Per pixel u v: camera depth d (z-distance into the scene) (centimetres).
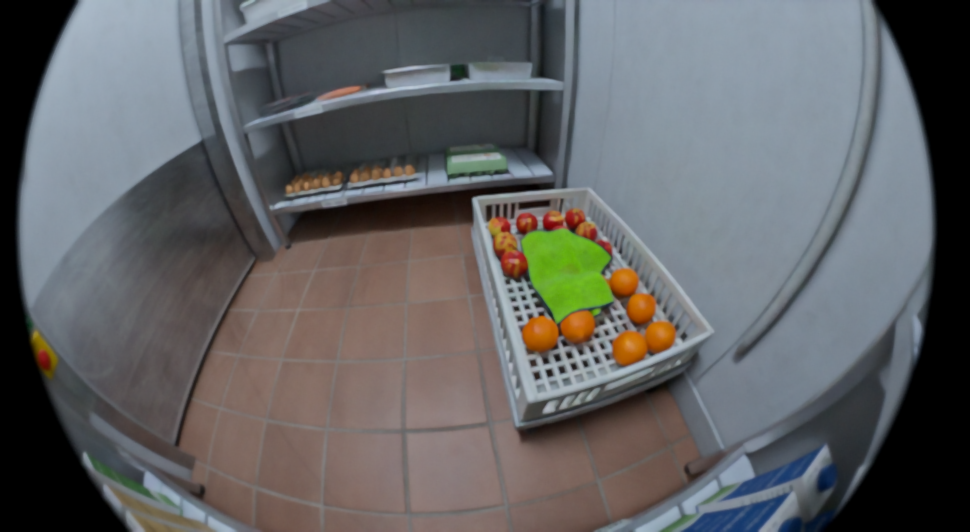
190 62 45.6
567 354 65.8
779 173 24.2
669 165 52.3
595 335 69.7
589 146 88.7
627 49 55.8
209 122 60.9
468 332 73.7
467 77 90.2
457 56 108.5
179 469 19.5
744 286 33.4
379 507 34.1
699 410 39.2
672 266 54.8
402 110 119.8
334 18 84.0
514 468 42.7
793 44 13.5
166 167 46.9
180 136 51.9
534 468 42.2
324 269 96.7
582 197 85.1
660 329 43.8
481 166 103.9
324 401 54.2
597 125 80.8
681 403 45.8
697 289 46.4
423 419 52.8
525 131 135.1
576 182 103.3
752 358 29.0
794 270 22.4
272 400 51.4
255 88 85.0
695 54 35.4
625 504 31.0
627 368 34.6
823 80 10.8
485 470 42.6
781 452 14.0
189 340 50.1
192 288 57.1
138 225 35.5
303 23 76.2
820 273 16.8
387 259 100.9
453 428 51.2
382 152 130.5
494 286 58.2
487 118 128.5
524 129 134.4
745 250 33.3
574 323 48.2
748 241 32.5
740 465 17.9
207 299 63.7
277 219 99.0
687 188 47.7
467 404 56.1
